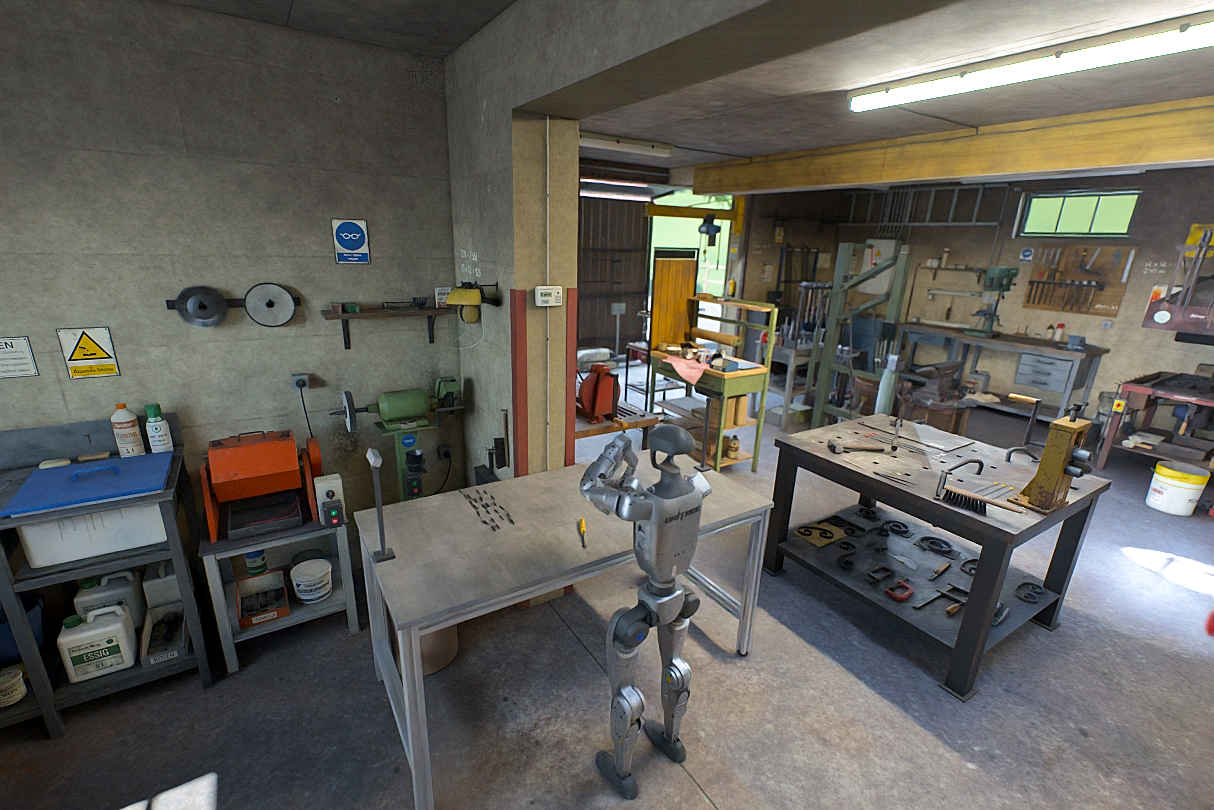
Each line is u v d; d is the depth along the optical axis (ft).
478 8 6.643
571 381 8.492
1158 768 6.823
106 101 6.818
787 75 8.883
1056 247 19.975
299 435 9.041
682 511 5.331
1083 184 19.159
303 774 6.361
